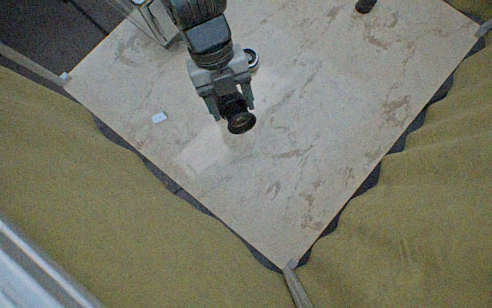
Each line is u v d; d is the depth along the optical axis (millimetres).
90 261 206
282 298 490
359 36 760
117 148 618
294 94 735
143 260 261
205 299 294
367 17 769
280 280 603
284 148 712
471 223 313
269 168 704
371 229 502
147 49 757
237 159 708
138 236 301
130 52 756
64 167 353
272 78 742
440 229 348
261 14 772
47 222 210
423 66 745
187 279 295
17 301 113
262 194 694
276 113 727
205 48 373
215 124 723
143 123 725
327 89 737
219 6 337
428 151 525
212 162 708
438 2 775
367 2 725
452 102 629
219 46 382
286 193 694
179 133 720
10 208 199
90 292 179
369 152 710
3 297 111
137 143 716
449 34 759
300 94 735
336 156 708
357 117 724
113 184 427
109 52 756
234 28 766
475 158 405
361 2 737
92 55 755
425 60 748
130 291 208
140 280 229
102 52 756
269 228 681
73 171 360
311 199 692
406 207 452
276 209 688
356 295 393
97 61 752
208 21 361
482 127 470
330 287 487
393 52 752
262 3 777
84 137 507
